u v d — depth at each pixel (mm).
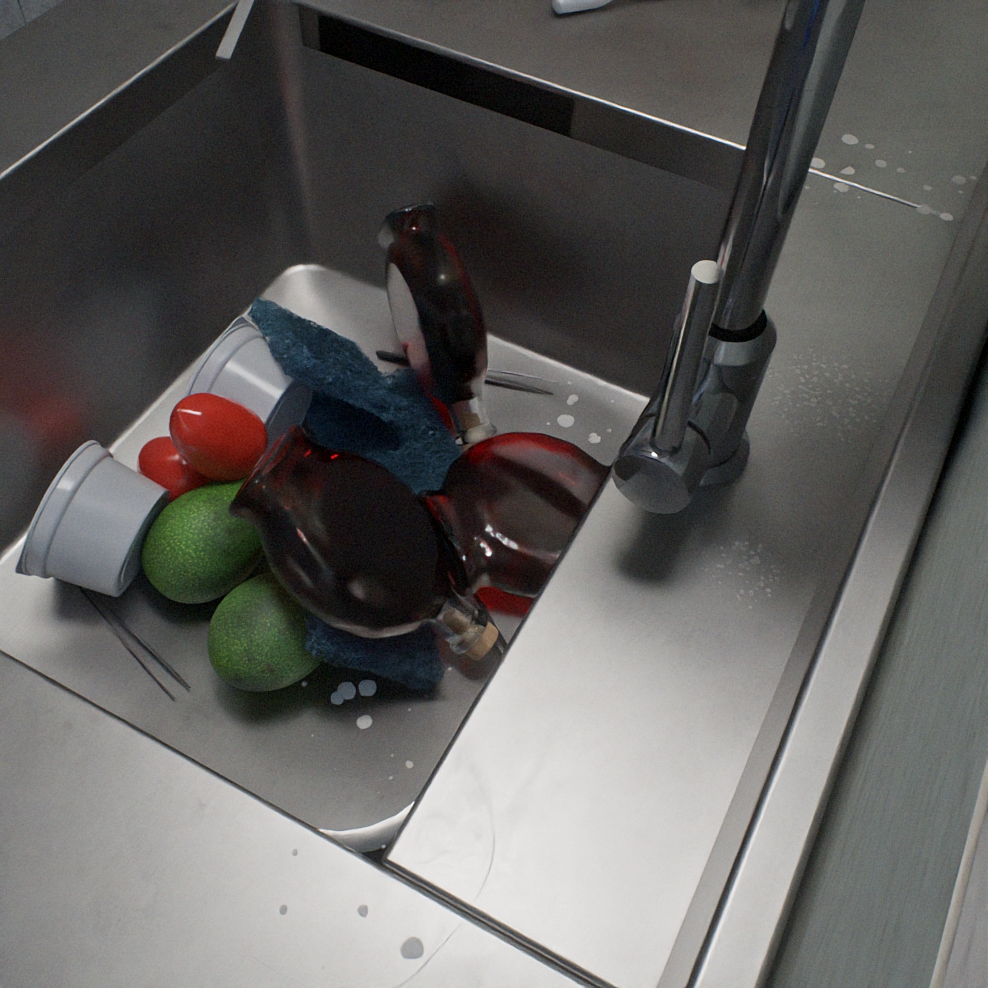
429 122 711
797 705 302
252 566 666
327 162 787
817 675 307
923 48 685
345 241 843
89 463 631
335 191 806
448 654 665
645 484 397
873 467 412
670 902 354
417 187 761
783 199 349
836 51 307
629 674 404
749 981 256
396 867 358
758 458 472
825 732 296
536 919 349
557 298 774
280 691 645
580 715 393
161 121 665
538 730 389
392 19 680
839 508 457
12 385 641
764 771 300
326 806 603
